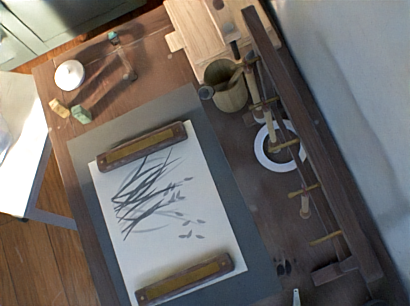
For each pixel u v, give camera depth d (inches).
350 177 37.38
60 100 44.26
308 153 24.43
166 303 37.72
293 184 38.14
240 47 40.82
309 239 36.87
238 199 38.61
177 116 41.39
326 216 35.04
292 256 36.81
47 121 44.00
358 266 23.30
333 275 34.83
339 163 37.80
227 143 40.05
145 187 40.38
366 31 20.30
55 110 41.82
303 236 37.01
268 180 38.62
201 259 37.98
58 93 44.49
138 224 39.72
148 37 44.02
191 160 40.12
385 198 29.82
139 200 40.21
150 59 43.41
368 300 34.91
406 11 15.52
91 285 70.36
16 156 50.75
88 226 40.71
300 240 36.99
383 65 20.06
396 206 27.88
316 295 35.76
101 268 39.59
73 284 70.94
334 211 23.78
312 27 29.68
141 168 40.85
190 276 36.73
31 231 74.38
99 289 39.19
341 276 35.73
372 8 18.43
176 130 39.81
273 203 38.10
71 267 71.65
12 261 73.81
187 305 37.36
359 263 22.47
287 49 41.03
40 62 81.72
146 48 43.77
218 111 40.89
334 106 33.43
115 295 38.80
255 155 39.33
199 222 38.75
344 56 25.44
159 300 36.83
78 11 72.80
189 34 40.29
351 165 36.34
